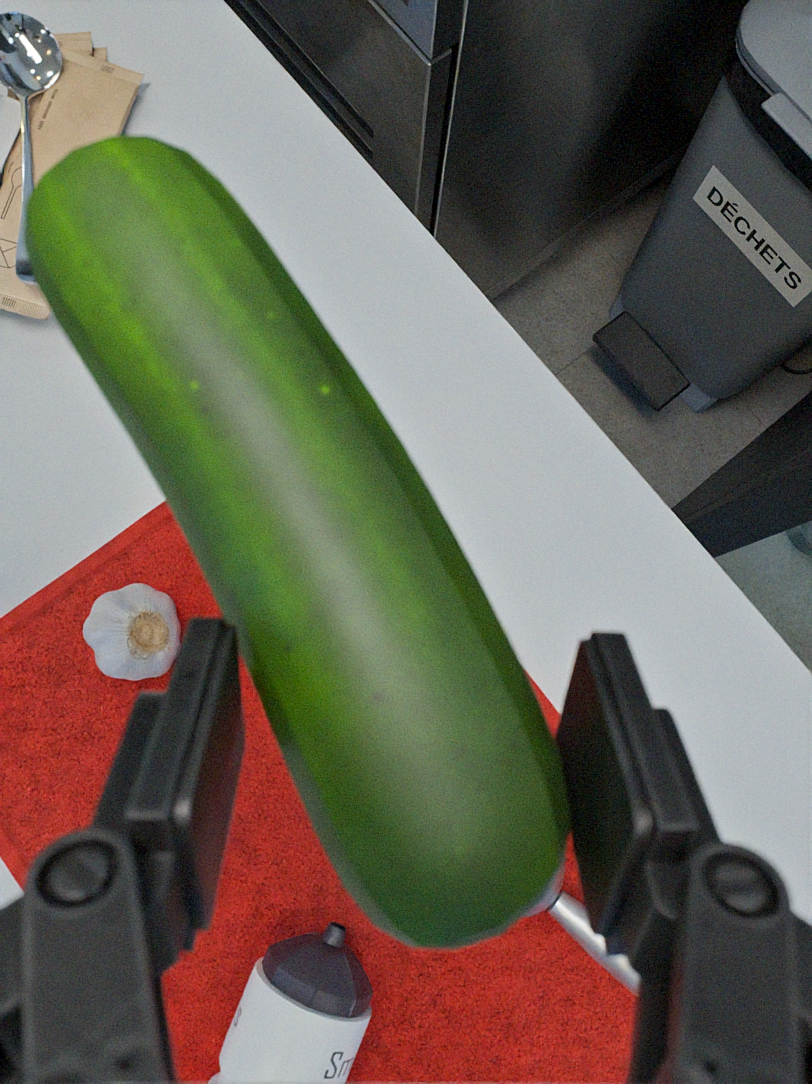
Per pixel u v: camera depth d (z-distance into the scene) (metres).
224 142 0.496
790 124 0.715
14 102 0.469
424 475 0.463
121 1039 0.075
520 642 0.449
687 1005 0.081
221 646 0.120
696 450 1.265
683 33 0.812
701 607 0.457
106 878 0.090
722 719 0.446
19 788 0.418
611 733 0.110
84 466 0.454
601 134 0.892
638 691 0.116
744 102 0.770
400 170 0.719
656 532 0.464
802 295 0.887
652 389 1.129
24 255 0.440
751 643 0.455
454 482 0.463
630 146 0.988
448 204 0.777
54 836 0.414
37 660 0.430
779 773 0.443
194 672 0.113
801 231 0.828
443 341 0.479
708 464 1.262
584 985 0.414
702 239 0.966
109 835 0.093
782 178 0.802
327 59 0.693
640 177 1.122
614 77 0.790
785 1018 0.080
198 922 0.109
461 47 0.574
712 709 0.447
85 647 0.432
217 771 0.114
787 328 0.947
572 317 1.296
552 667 0.447
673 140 1.083
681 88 0.939
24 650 0.430
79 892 0.087
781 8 0.720
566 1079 0.405
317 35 0.679
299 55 0.730
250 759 0.426
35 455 0.454
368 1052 0.403
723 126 0.821
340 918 0.414
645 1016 0.101
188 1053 0.399
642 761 0.105
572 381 1.276
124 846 0.092
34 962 0.080
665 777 0.103
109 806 0.103
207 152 0.494
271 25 0.737
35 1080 0.071
